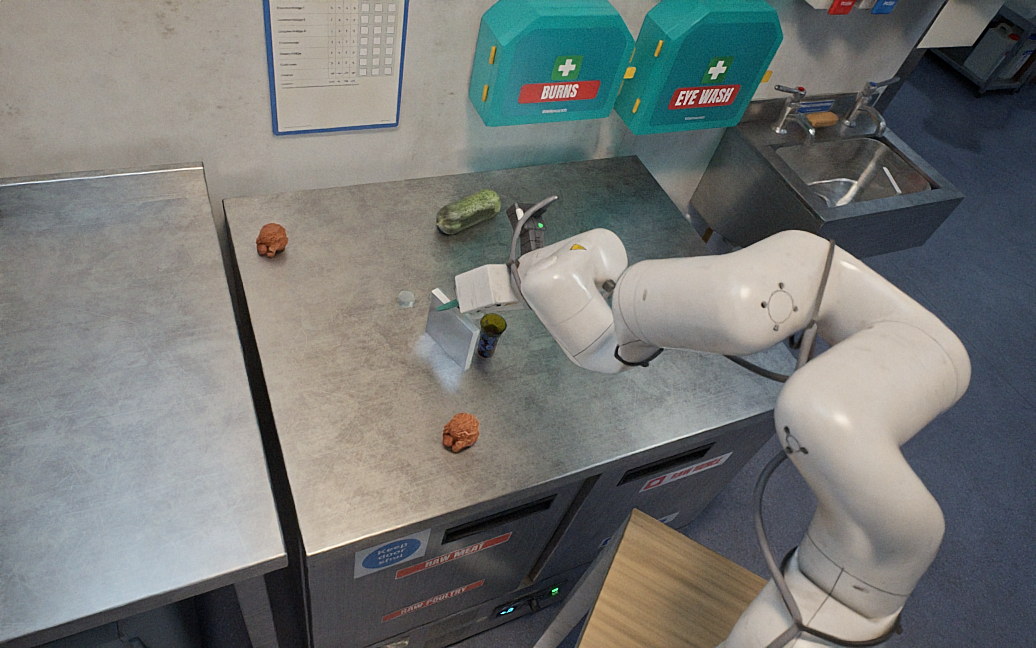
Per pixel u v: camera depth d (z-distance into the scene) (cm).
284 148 124.0
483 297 88.4
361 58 115.5
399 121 129.5
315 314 109.9
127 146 112.0
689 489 139.4
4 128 102.3
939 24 149.2
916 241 175.7
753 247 57.1
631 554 97.0
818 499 49.8
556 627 133.4
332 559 89.1
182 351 97.6
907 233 169.7
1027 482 234.3
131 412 90.1
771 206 161.0
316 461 93.7
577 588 120.3
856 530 47.7
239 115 115.7
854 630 52.1
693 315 55.9
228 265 139.7
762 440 133.0
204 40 104.1
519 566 132.6
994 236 332.7
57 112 103.6
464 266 123.6
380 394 102.7
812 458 46.9
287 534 124.8
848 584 52.1
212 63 107.2
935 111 410.8
